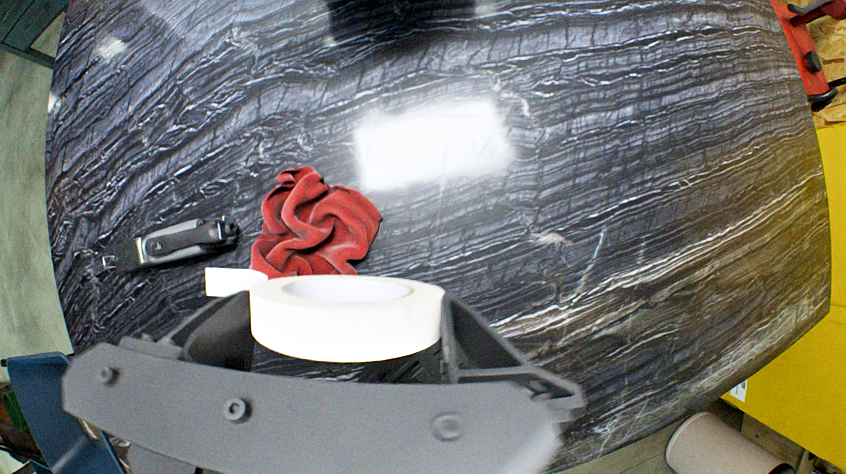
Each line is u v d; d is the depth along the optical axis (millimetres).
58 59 316
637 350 363
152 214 340
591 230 355
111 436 349
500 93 346
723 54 352
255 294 104
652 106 352
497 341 102
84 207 334
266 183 343
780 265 368
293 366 352
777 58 355
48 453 561
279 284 129
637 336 362
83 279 338
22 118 1046
